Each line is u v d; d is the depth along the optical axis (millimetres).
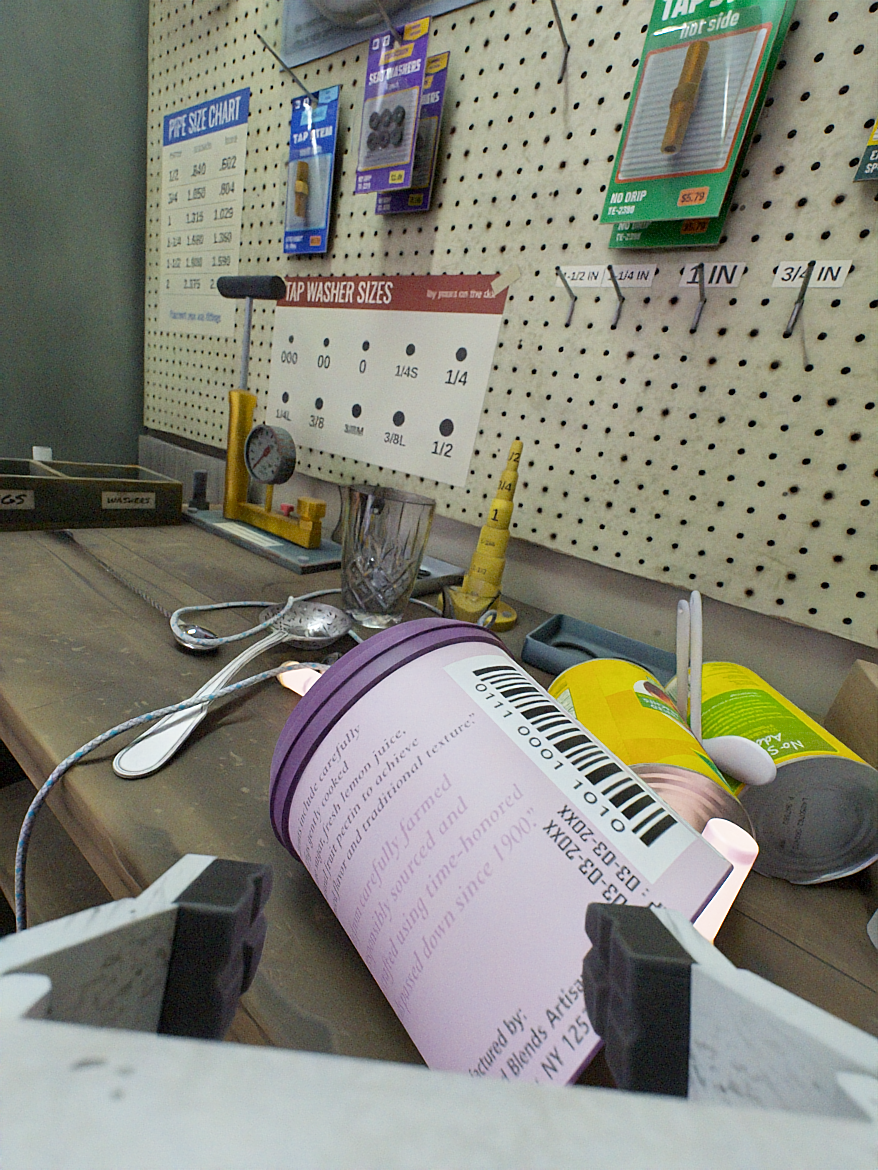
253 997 146
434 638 158
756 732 240
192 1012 62
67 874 535
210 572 484
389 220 616
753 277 416
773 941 200
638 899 99
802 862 231
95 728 241
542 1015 92
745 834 165
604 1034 70
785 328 408
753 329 421
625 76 448
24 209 801
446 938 105
